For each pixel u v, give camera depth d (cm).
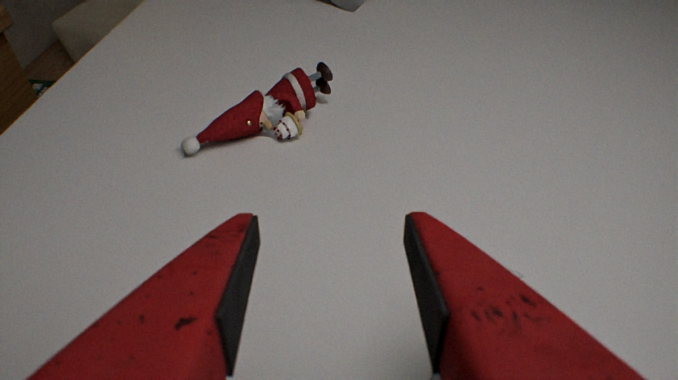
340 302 27.8
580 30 59.8
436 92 45.5
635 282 30.7
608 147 41.6
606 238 33.4
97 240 29.5
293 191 34.1
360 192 34.7
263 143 37.7
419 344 26.3
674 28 63.9
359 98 43.6
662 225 34.9
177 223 31.1
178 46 47.7
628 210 35.8
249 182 34.4
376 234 31.9
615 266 31.6
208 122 39.1
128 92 41.2
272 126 37.2
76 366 6.1
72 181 32.9
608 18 63.9
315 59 48.1
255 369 24.5
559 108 45.5
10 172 33.0
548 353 6.3
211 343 7.0
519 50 53.8
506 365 6.1
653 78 52.2
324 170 36.0
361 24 54.9
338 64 47.7
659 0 71.8
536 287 29.8
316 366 24.9
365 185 35.2
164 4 54.6
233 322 8.1
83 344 6.5
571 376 5.9
